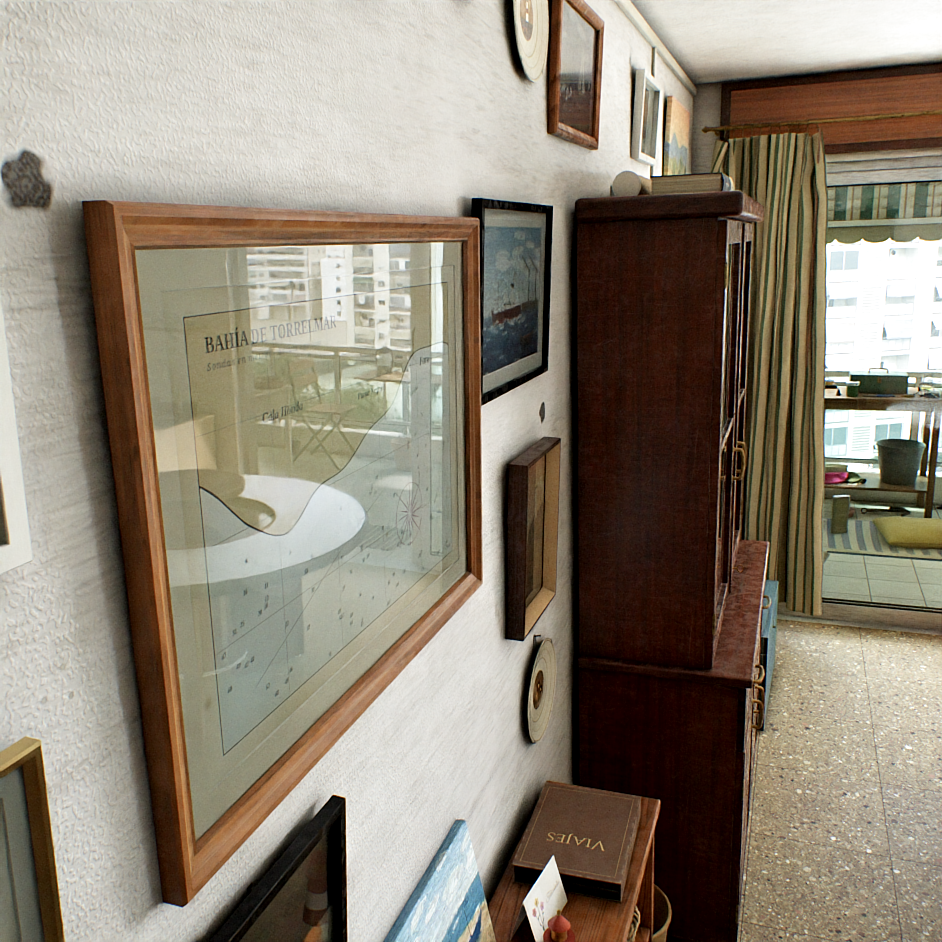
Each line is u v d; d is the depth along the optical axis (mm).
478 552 1458
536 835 1748
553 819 1795
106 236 635
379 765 1191
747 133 3858
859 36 3070
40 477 629
